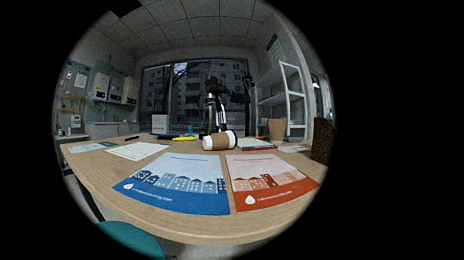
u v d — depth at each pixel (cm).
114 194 8.4
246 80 99.7
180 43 211.5
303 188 6.5
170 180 14.4
